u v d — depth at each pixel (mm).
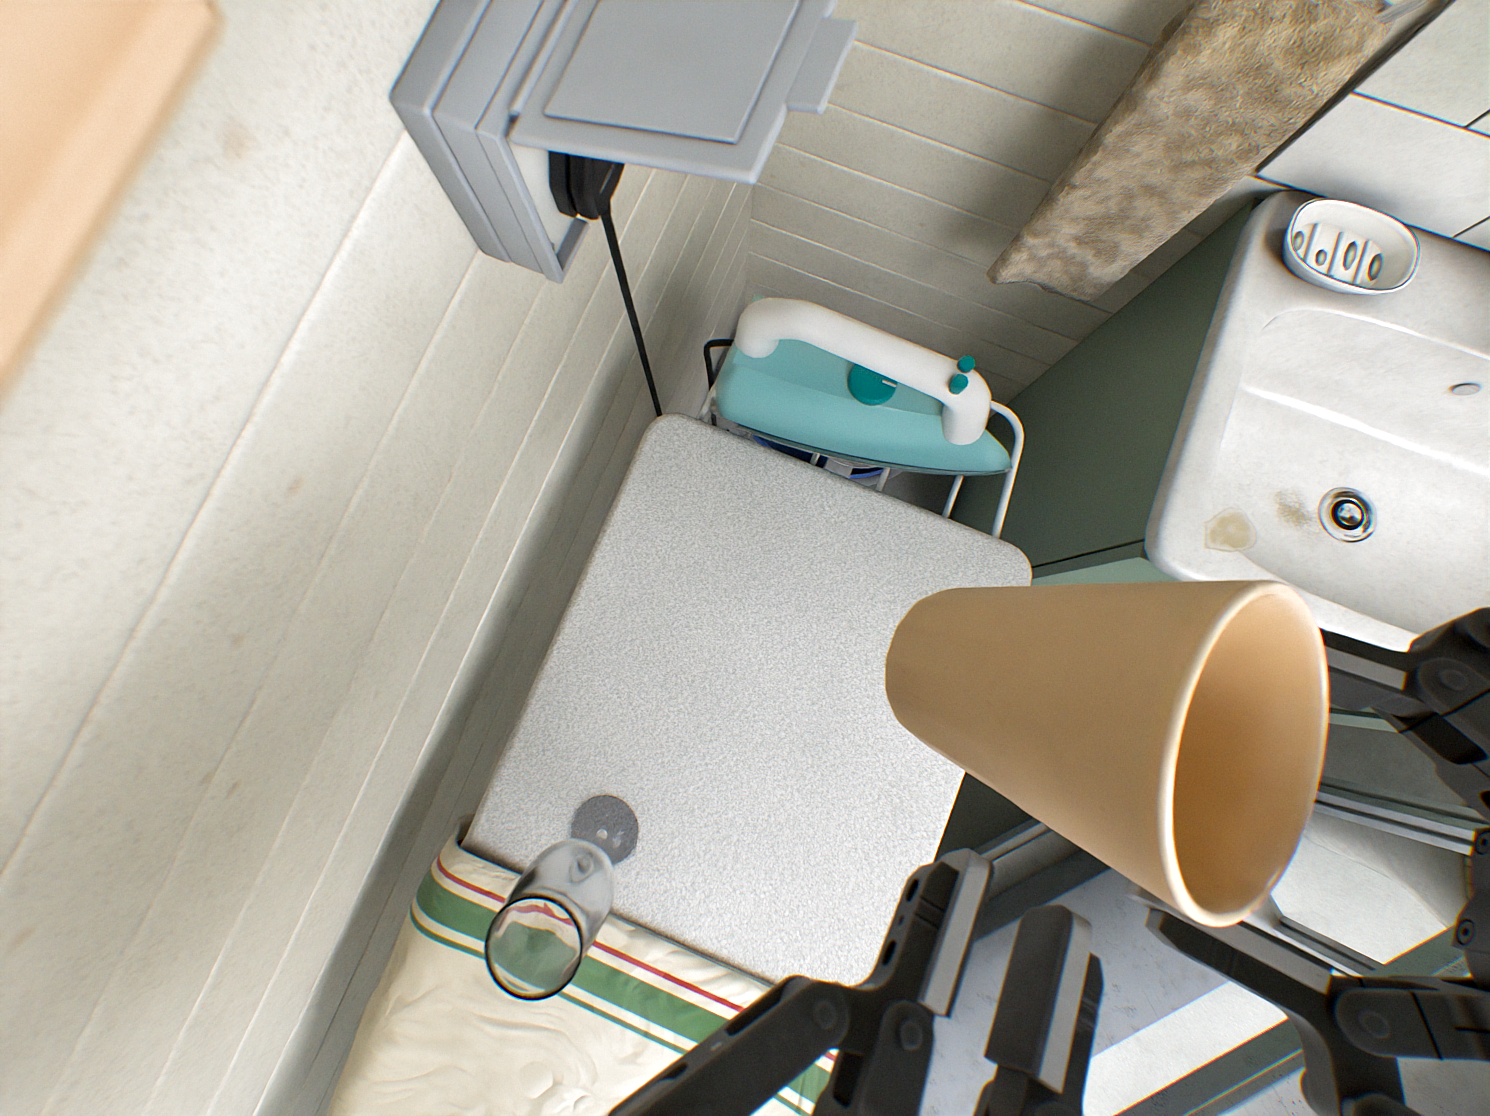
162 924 347
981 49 673
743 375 553
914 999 147
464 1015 523
